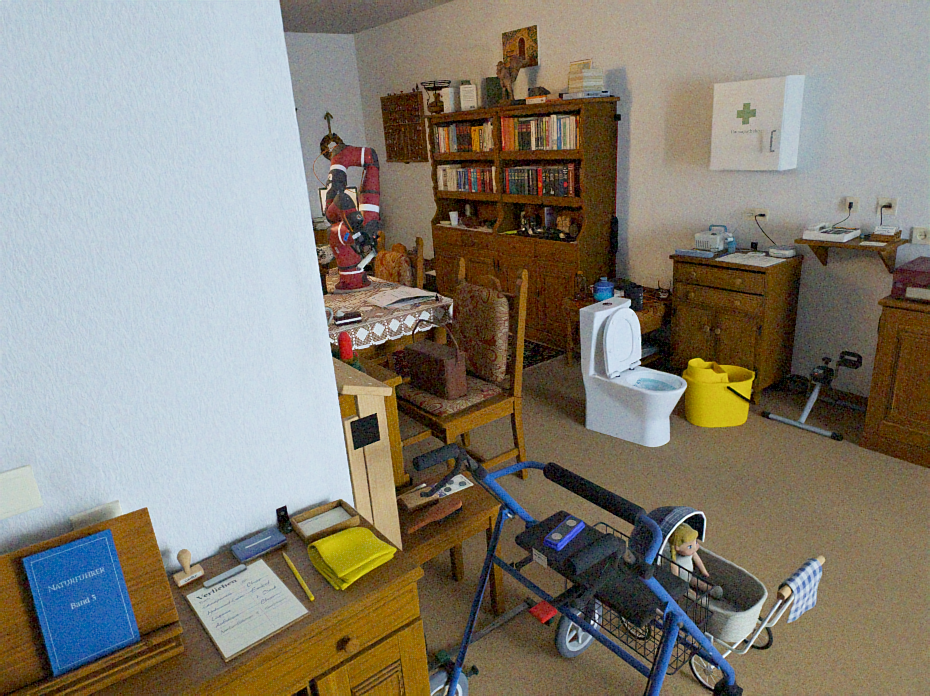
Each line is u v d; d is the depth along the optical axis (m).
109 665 1.016
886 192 3.068
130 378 1.140
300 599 1.159
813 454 2.995
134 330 1.127
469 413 2.646
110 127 1.038
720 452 3.071
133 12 1.023
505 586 2.281
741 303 3.413
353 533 1.284
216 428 1.257
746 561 2.320
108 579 1.033
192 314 1.182
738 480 2.829
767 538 2.435
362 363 2.220
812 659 1.891
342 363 1.698
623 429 3.246
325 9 5.165
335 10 5.235
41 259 1.019
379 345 3.044
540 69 4.626
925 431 2.777
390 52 6.080
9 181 0.973
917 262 2.798
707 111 3.688
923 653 1.884
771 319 3.382
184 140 1.110
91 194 1.042
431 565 2.419
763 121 3.264
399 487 2.198
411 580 1.210
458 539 1.960
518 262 4.781
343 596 1.158
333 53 6.438
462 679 1.732
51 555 1.004
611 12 4.032
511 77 4.547
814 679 1.825
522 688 1.864
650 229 4.212
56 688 0.979
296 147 1.234
